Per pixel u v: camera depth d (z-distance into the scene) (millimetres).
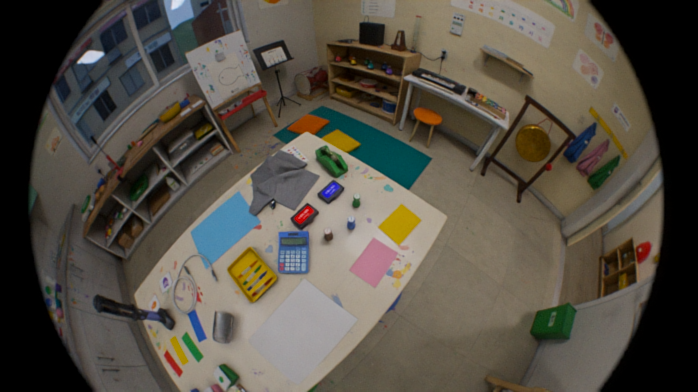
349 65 1677
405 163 1589
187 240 597
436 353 807
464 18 800
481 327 853
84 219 468
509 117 1189
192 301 464
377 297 511
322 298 510
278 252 573
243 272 535
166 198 1311
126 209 918
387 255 579
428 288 1041
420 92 1640
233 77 1263
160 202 1283
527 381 446
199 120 1510
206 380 312
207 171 1571
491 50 813
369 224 640
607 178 506
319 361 405
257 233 623
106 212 865
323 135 1800
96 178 663
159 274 504
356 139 1759
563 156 913
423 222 640
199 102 1105
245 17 1090
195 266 543
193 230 621
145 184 1035
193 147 1297
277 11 1267
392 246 597
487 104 1085
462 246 1177
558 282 883
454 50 1120
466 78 1251
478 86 1223
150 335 346
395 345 863
